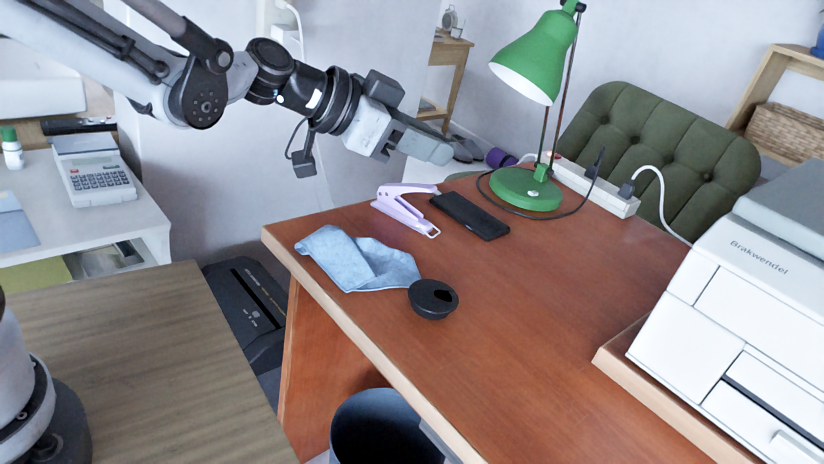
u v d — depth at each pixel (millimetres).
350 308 727
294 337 1004
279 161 1364
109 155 1070
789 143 1827
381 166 1630
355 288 749
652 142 1827
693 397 650
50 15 308
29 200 963
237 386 584
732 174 1619
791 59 1962
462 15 3076
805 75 1943
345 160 1516
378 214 943
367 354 697
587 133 1999
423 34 1447
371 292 764
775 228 590
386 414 1238
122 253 1050
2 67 1165
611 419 658
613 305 862
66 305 627
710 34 2158
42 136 1152
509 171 1154
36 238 882
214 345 625
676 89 2308
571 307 834
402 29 1390
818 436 556
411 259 839
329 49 1277
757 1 2012
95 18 339
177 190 1218
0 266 833
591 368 727
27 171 1035
